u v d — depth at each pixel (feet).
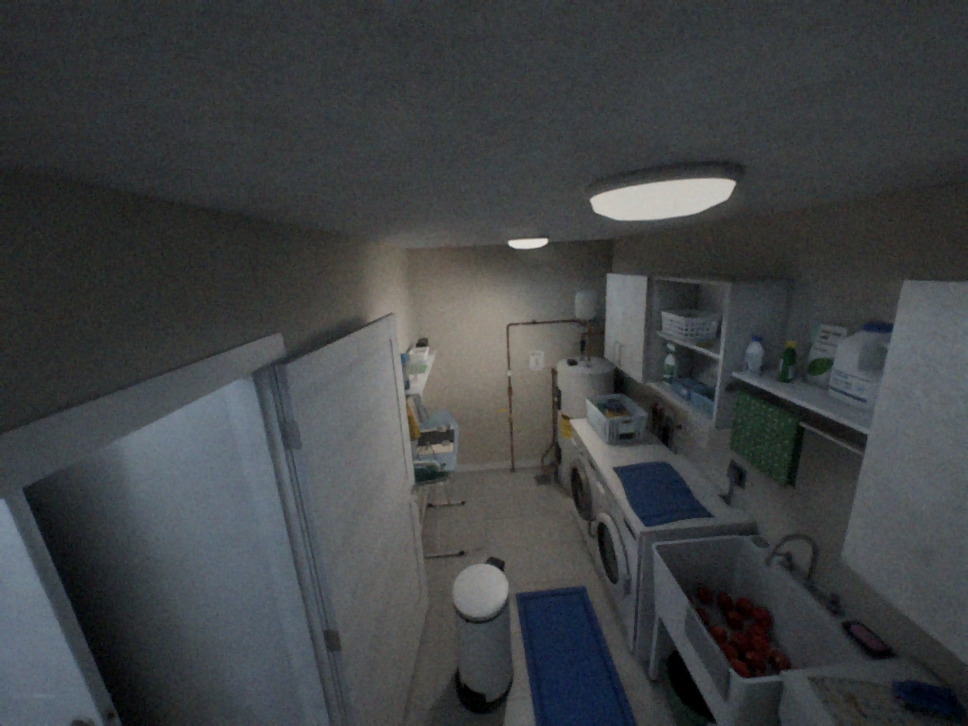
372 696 4.718
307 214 3.052
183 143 1.275
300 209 2.783
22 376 1.446
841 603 4.518
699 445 7.259
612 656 6.554
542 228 5.728
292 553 3.571
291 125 1.165
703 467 7.172
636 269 9.543
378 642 4.983
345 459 4.210
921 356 2.644
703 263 6.786
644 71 0.933
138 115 1.038
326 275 4.547
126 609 3.755
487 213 3.575
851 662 4.038
